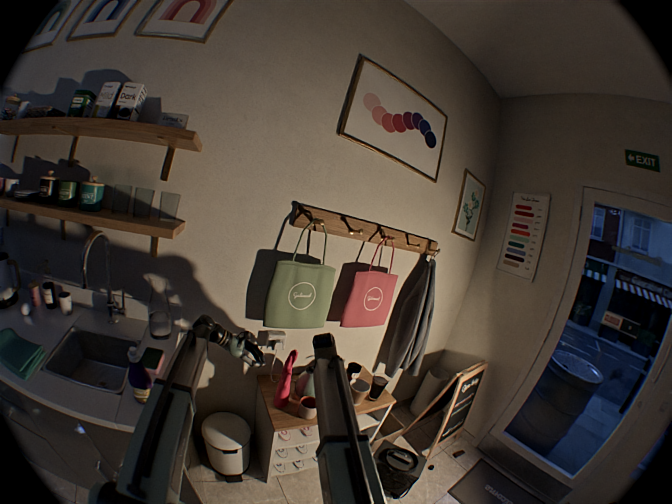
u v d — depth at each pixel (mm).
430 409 1294
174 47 466
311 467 900
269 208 832
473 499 683
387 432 1346
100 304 549
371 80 865
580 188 909
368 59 822
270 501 661
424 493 806
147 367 443
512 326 1279
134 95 397
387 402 981
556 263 1064
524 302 1236
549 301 1071
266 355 972
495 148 1491
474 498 689
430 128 1092
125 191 550
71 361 337
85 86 315
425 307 1218
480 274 1595
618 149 592
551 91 967
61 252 427
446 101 1124
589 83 607
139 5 275
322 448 316
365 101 882
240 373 927
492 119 1408
